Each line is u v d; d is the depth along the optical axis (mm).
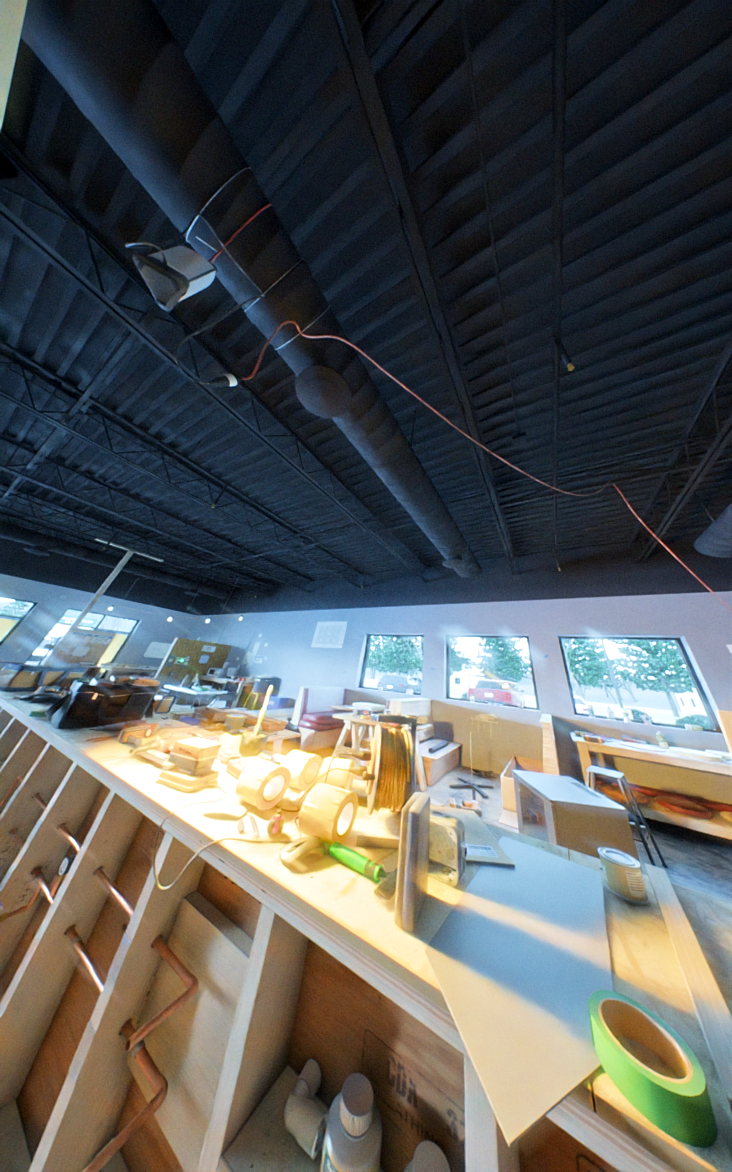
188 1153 497
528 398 2434
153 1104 514
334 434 2993
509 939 467
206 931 674
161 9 1094
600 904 564
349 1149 389
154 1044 605
